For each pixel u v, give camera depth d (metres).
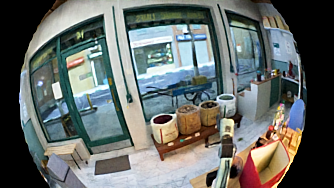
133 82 2.151
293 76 1.942
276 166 0.430
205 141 2.249
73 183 1.042
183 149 2.257
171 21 3.841
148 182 1.637
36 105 1.816
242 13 2.402
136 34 11.988
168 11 2.304
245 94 2.600
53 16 1.253
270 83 2.359
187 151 2.182
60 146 1.924
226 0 2.199
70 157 2.121
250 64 9.324
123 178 1.741
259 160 0.553
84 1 1.470
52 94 10.041
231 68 2.575
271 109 2.602
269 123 2.136
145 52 14.277
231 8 2.286
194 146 2.270
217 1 2.156
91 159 2.221
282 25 1.588
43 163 1.386
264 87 2.285
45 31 1.296
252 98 2.398
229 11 2.386
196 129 2.201
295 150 0.400
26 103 1.403
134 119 2.306
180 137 2.184
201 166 1.766
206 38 14.045
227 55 2.530
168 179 1.650
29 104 1.495
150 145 2.510
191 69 11.396
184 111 2.268
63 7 1.296
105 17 1.731
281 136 0.702
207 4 2.125
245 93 2.594
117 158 2.237
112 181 1.668
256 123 2.339
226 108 2.313
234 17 2.736
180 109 2.351
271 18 2.014
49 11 0.945
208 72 8.832
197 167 1.767
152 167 1.945
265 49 3.075
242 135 2.158
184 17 2.409
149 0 1.844
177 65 13.986
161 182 1.611
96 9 1.626
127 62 2.034
